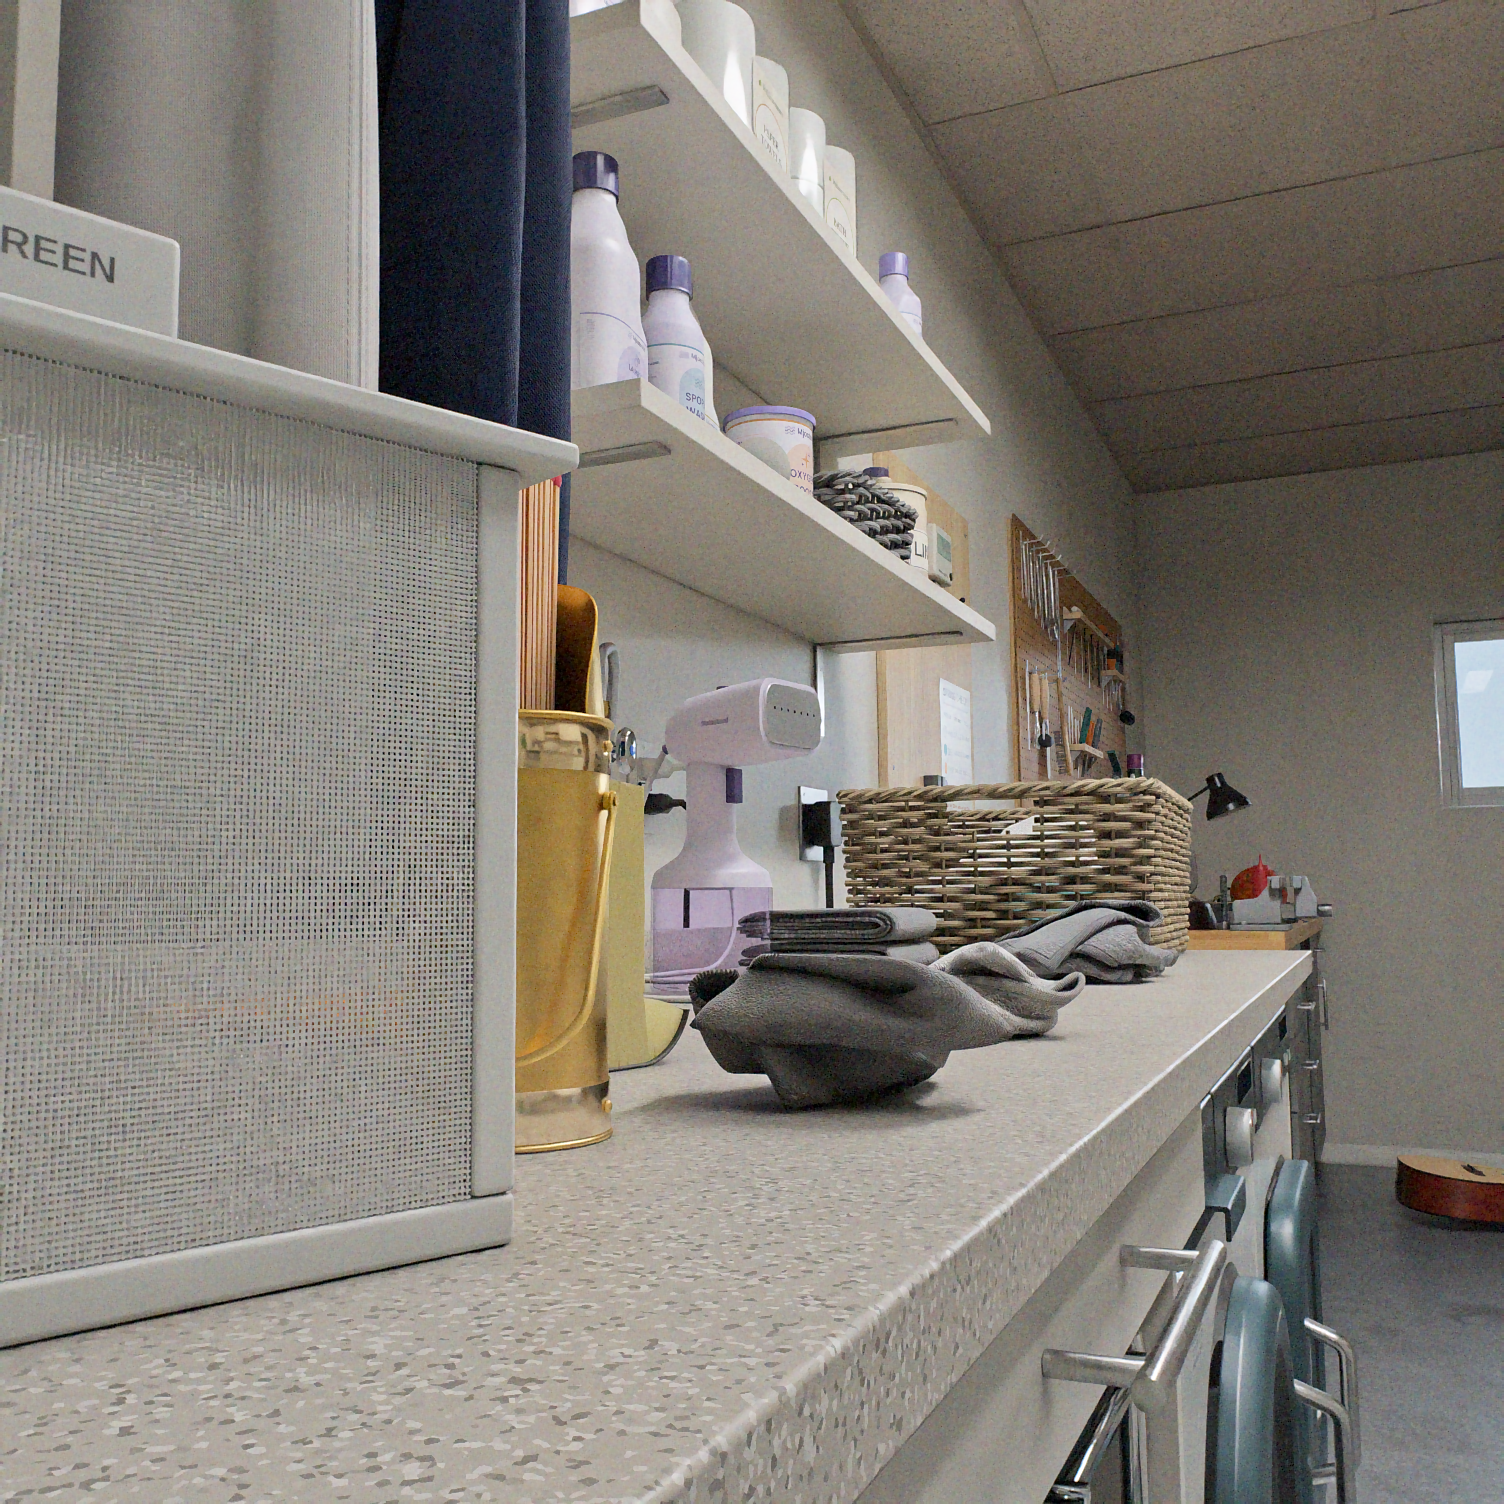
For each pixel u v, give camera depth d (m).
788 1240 0.335
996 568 3.449
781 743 1.175
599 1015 0.480
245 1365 0.248
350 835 0.313
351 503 0.320
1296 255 3.584
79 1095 0.272
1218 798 4.175
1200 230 3.445
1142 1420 0.876
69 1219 0.268
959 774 2.967
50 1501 0.192
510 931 0.338
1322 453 5.195
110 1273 0.271
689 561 1.718
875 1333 0.275
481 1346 0.257
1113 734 4.773
